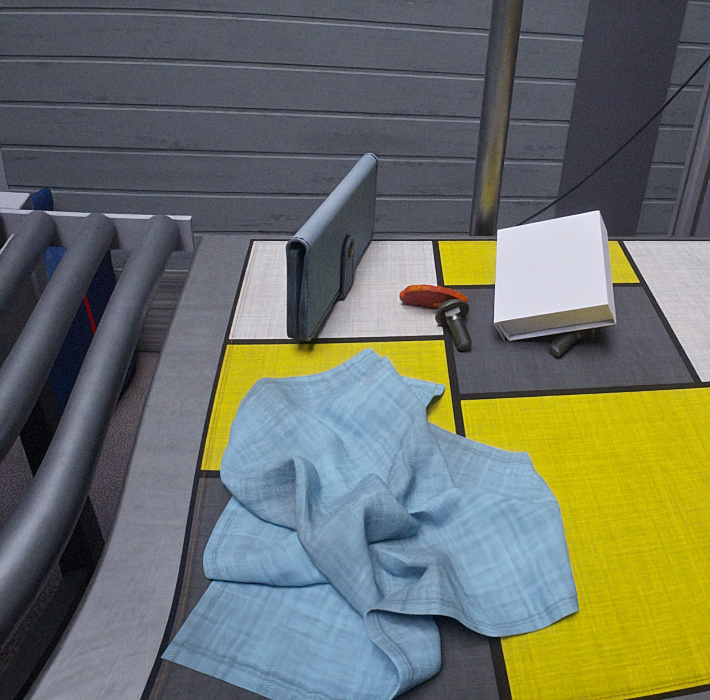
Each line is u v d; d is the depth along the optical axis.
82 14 1.296
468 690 0.344
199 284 0.635
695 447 0.531
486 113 0.735
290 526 0.419
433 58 1.470
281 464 0.429
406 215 1.625
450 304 0.606
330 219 0.574
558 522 0.431
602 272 0.596
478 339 0.614
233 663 0.337
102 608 0.356
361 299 0.644
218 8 1.347
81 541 0.933
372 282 0.668
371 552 0.405
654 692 0.351
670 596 0.412
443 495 0.440
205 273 0.650
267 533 0.412
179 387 0.520
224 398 0.517
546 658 0.367
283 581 0.380
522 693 0.345
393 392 0.501
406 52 1.454
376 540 0.408
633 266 0.747
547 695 0.346
